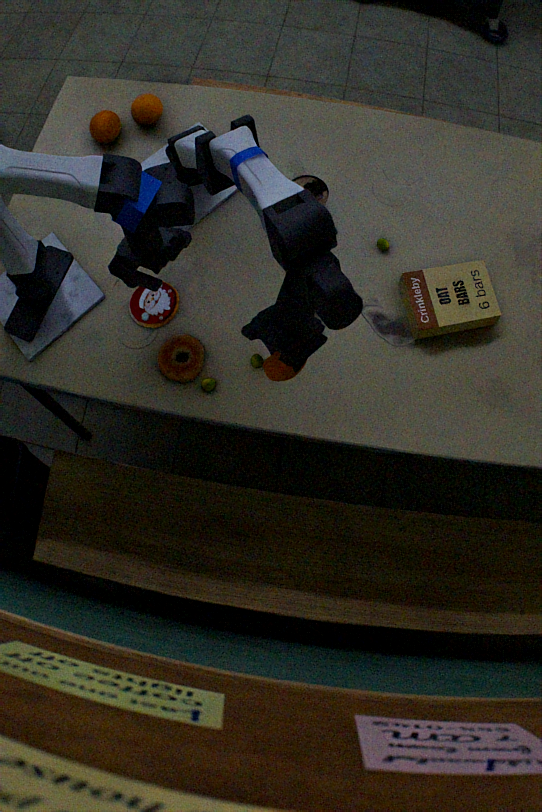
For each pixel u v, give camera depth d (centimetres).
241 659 90.0
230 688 56.0
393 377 122.5
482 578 135.6
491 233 136.3
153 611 147.7
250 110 145.7
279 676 78.5
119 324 123.4
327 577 134.4
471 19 268.6
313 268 84.7
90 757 25.4
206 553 134.9
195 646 95.2
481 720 52.1
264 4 264.0
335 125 145.2
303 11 263.2
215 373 120.7
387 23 263.1
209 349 122.5
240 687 57.6
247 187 89.6
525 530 140.4
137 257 105.6
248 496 140.6
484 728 47.3
